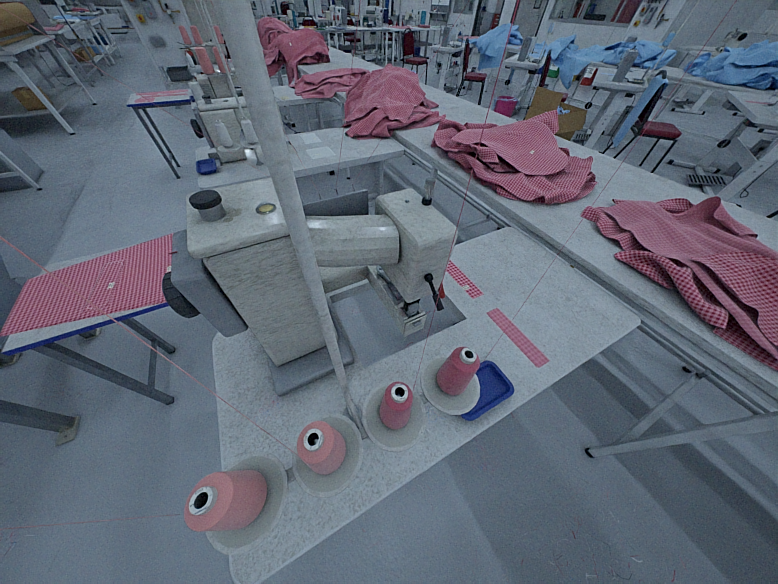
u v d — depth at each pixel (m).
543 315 0.764
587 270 0.894
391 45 7.796
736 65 2.961
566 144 1.566
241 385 0.611
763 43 3.017
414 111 1.733
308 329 0.552
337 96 2.330
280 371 0.605
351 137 1.681
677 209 1.008
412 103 1.831
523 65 3.723
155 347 1.314
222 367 0.639
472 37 5.845
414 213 0.388
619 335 0.724
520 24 7.657
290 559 0.426
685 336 0.710
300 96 2.312
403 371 0.641
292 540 0.441
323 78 2.328
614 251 0.905
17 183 2.540
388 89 1.780
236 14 0.087
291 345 0.565
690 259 0.782
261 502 0.305
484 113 1.953
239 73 0.100
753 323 0.654
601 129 3.244
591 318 0.761
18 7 3.412
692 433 0.786
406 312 0.552
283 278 0.415
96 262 0.950
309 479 0.338
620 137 2.919
